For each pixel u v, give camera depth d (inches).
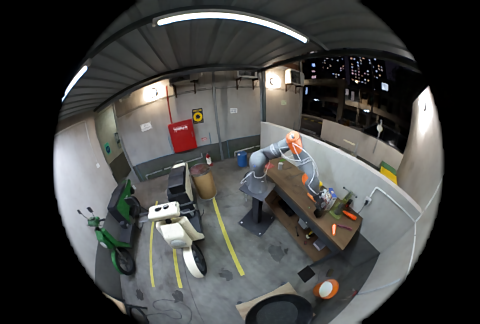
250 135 145.76
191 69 51.84
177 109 94.33
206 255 47.08
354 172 32.56
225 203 82.85
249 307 17.92
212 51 36.97
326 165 46.11
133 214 50.34
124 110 61.94
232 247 52.80
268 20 13.60
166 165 113.93
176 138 100.34
